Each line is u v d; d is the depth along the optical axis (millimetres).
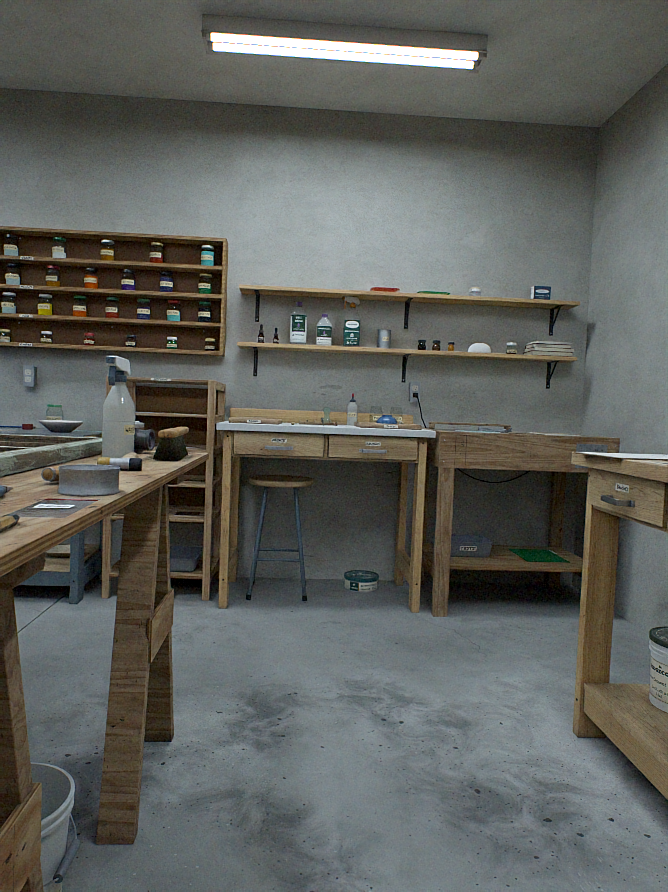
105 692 2156
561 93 3304
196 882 1313
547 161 3662
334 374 3659
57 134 3505
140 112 3523
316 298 3631
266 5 2677
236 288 3603
